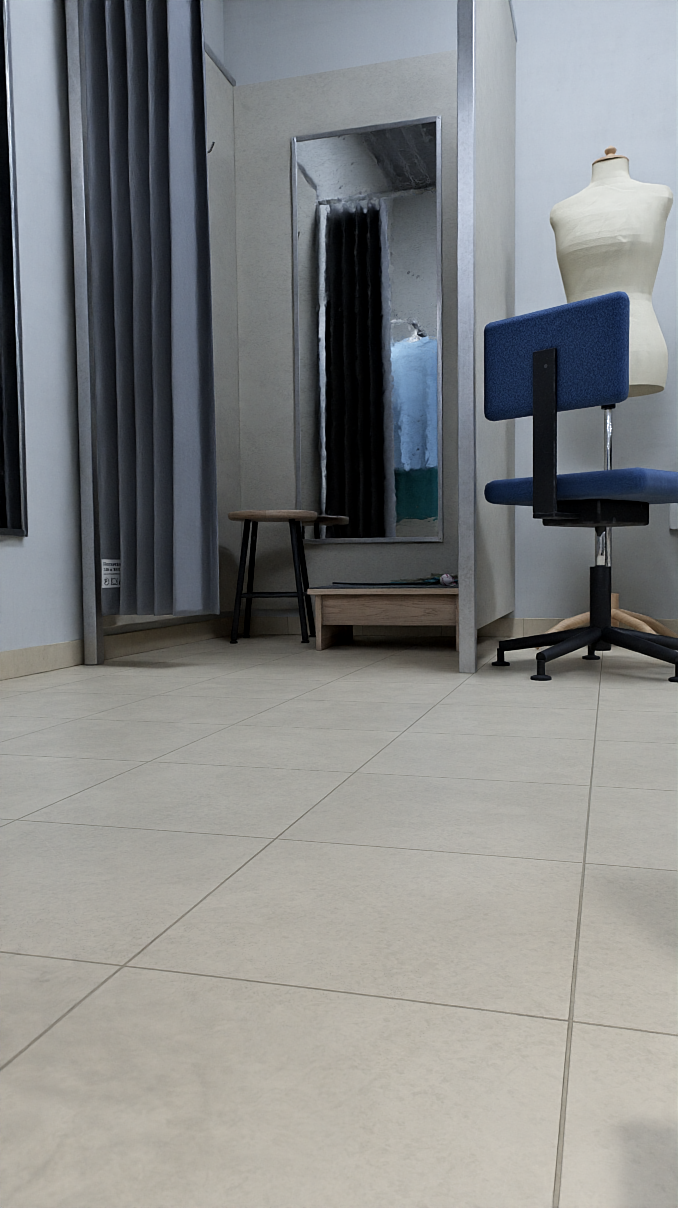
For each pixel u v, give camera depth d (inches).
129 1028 21.95
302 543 133.83
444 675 88.47
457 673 89.95
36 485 94.27
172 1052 20.85
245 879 32.02
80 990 23.93
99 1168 16.98
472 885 31.20
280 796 43.28
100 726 62.66
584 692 76.24
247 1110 18.64
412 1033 21.54
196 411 96.87
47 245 96.30
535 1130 17.92
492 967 24.95
